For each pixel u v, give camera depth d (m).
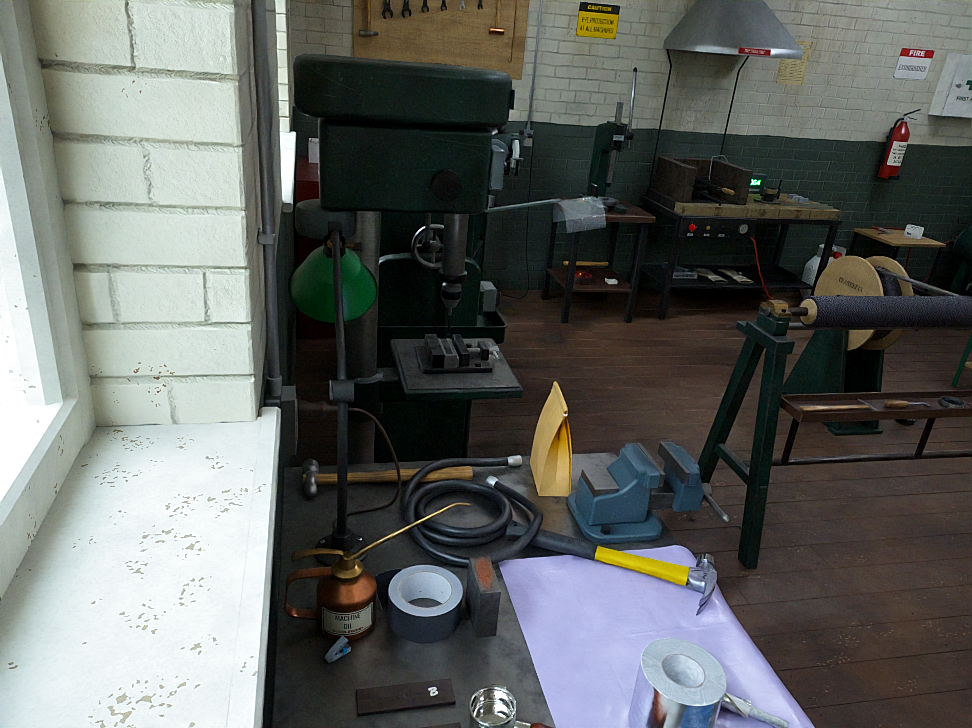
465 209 1.680
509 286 5.470
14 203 0.765
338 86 1.480
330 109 1.496
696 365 4.444
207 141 0.856
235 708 0.594
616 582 1.218
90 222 0.863
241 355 0.969
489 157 1.665
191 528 0.793
